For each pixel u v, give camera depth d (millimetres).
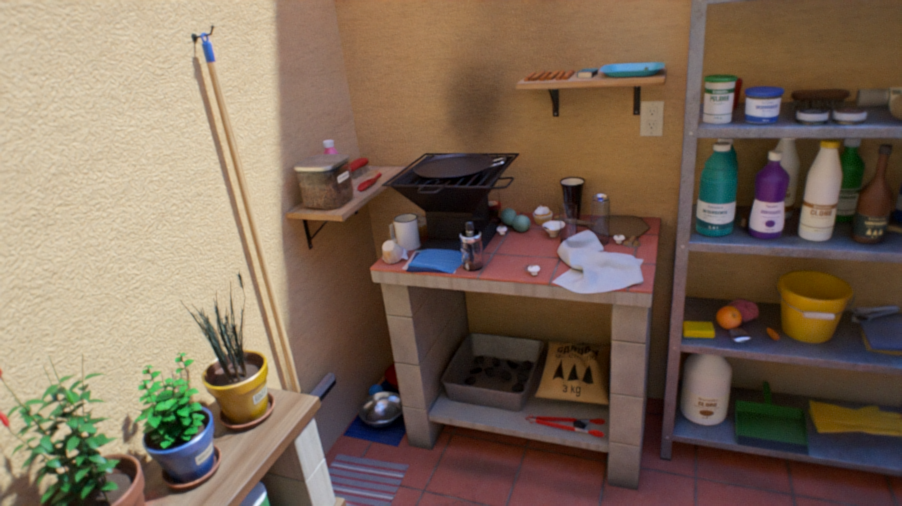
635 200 2040
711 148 1876
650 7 1763
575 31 1869
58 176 1205
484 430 2089
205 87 1570
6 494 1140
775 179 1580
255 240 1744
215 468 1381
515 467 2101
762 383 2167
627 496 1932
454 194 1817
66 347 1245
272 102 1834
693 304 2050
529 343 2362
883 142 1696
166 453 1284
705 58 1770
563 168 2082
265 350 1881
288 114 1913
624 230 1942
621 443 1887
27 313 1162
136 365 1418
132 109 1362
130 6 1336
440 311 2208
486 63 2017
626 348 1724
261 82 1779
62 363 1239
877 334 1738
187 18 1495
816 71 1680
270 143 1838
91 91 1261
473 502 1977
